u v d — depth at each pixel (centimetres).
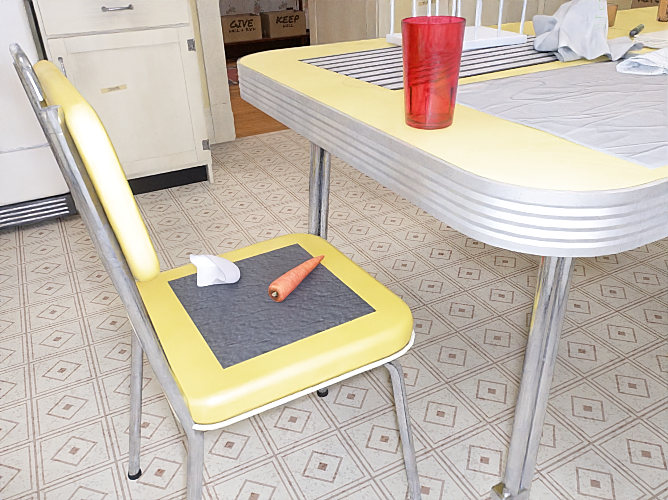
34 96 60.2
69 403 138.1
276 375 77.9
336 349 82.1
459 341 154.9
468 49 117.8
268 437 126.9
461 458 120.4
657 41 112.5
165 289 97.3
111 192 55.2
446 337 156.6
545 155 61.4
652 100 79.0
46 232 221.2
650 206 54.6
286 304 92.1
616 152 61.5
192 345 83.6
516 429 81.6
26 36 193.5
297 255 106.2
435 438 125.3
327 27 384.2
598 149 62.5
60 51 208.1
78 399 139.3
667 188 54.8
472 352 150.7
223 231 217.6
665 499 110.4
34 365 151.0
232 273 95.9
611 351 149.5
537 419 81.8
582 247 54.8
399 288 179.0
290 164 280.3
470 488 113.8
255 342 83.6
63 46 207.9
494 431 126.6
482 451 121.8
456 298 173.2
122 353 154.4
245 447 124.6
